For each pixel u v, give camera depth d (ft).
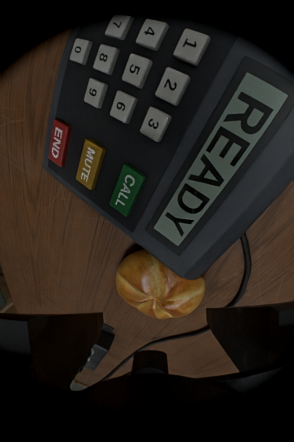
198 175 0.337
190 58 0.260
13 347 0.204
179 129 0.325
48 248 0.887
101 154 0.415
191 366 1.154
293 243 0.534
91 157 0.427
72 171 0.496
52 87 0.493
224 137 0.293
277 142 0.263
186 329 0.920
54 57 0.446
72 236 0.790
